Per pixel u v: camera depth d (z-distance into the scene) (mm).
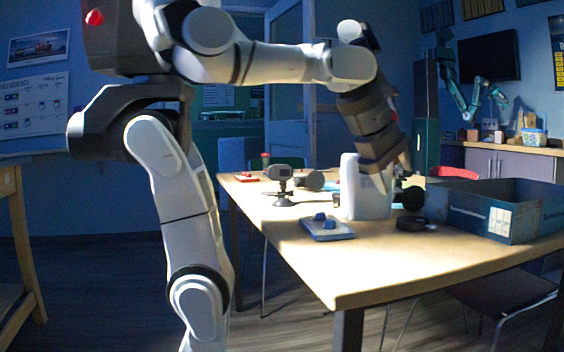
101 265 2487
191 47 461
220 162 4315
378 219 879
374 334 1670
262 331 1723
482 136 2971
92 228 2961
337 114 3543
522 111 2269
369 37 949
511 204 625
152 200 3114
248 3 3107
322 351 1542
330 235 713
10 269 2161
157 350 1484
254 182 1521
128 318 1750
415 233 754
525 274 1167
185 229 741
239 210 4300
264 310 1950
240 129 5124
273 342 1622
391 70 3660
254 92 7054
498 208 658
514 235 629
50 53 2572
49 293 1898
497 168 2255
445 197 814
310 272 563
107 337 1529
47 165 2740
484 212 697
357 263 593
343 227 757
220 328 741
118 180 2989
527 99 2437
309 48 562
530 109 2422
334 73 566
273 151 3182
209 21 465
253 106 7091
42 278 2106
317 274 550
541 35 2166
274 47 547
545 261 1878
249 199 1153
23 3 2366
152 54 635
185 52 482
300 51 564
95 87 2795
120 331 1605
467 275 553
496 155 2256
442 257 601
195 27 456
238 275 1885
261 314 1861
